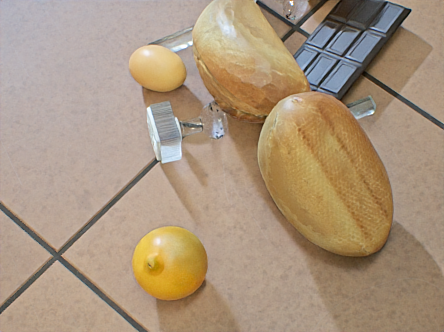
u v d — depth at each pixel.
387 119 0.888
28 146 0.889
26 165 0.879
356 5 0.937
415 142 0.875
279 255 0.826
